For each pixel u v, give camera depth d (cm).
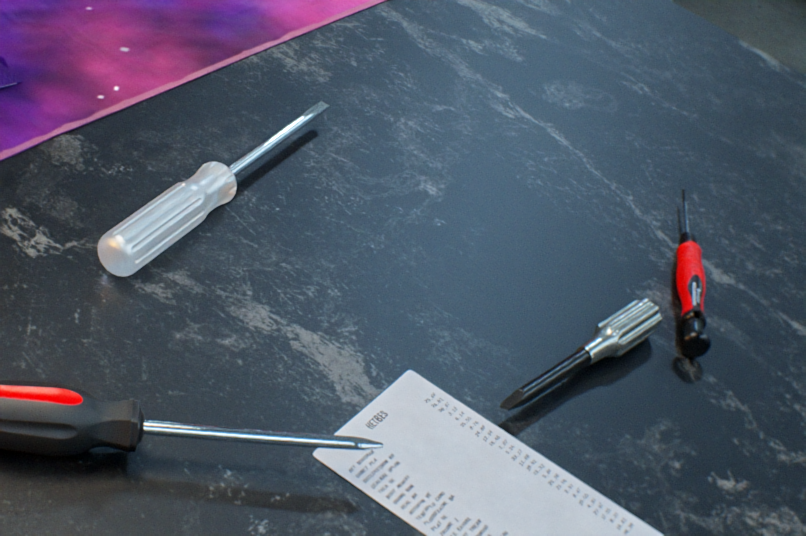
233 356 58.8
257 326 60.7
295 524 51.7
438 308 63.9
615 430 59.1
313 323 61.5
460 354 61.5
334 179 71.0
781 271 71.5
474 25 88.2
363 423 56.8
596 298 66.7
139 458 53.1
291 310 62.0
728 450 59.1
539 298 65.9
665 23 94.2
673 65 89.0
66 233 63.6
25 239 62.7
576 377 61.5
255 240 65.7
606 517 54.6
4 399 50.6
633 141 79.8
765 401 62.3
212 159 70.6
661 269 69.6
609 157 77.8
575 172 75.8
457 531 52.7
